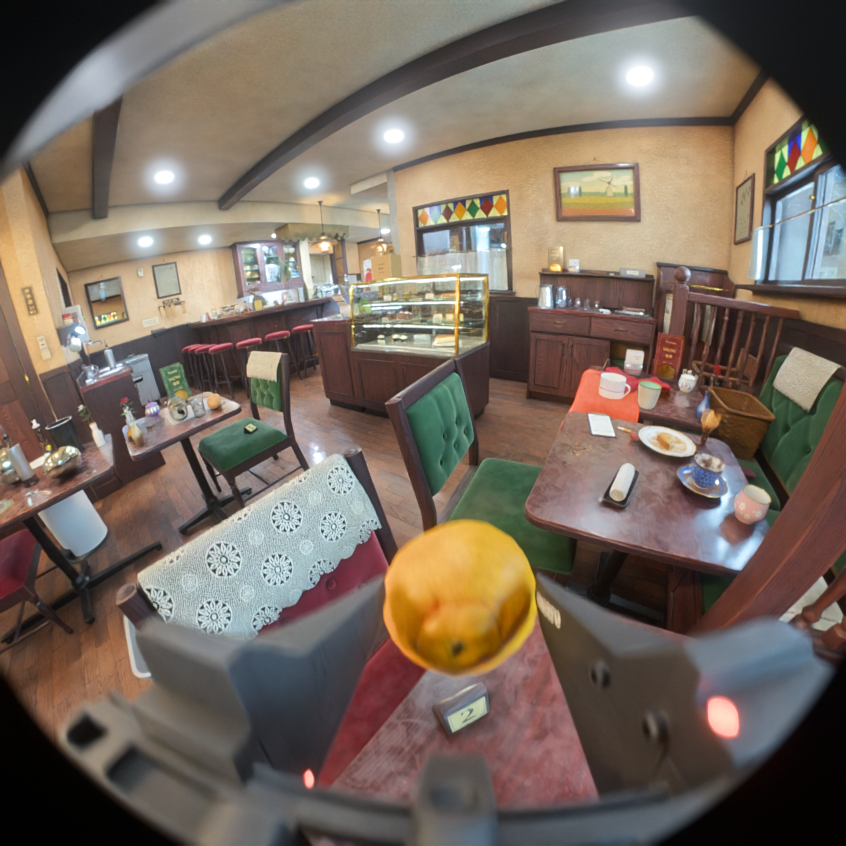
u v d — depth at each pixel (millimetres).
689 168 1480
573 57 1011
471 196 2690
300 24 769
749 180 1082
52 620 644
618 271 2226
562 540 789
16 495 649
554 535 808
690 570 702
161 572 296
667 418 917
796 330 826
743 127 1003
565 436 872
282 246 5002
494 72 1254
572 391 2479
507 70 1222
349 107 1507
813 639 211
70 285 2501
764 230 1052
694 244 1728
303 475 497
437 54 1071
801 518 207
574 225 2277
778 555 231
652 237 1922
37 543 787
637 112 1412
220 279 4438
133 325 3419
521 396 2859
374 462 2000
